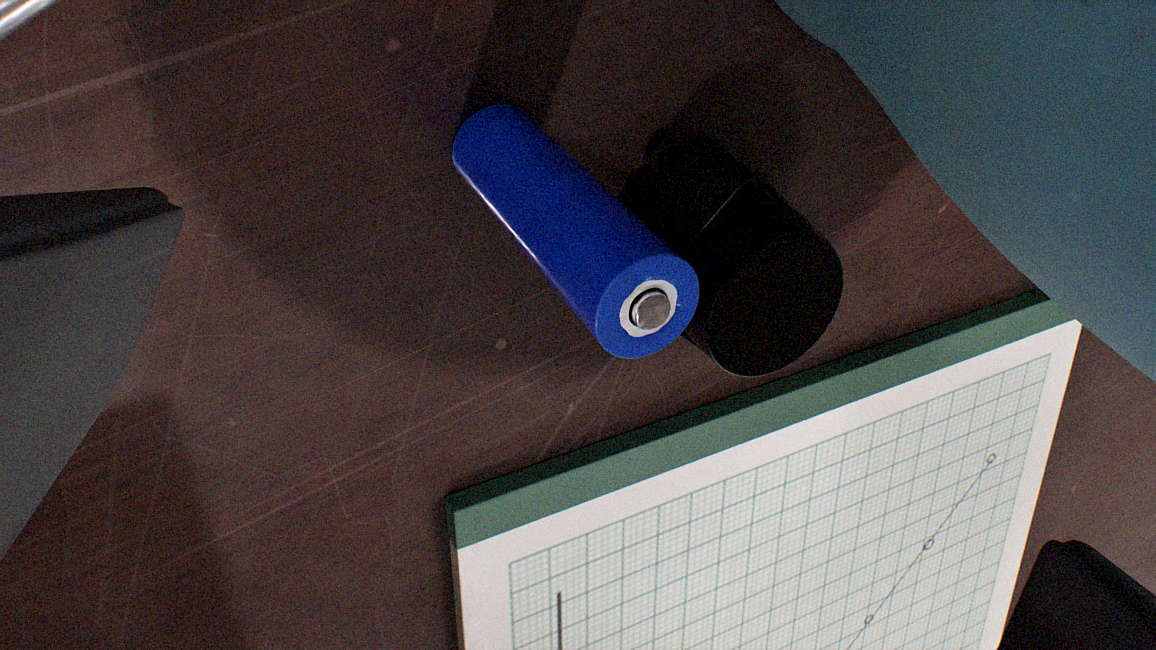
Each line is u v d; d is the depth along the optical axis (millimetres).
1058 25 112
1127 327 128
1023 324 315
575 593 267
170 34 170
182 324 192
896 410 302
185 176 181
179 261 187
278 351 204
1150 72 102
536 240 171
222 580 220
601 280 154
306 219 195
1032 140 123
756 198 220
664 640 294
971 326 303
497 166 187
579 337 240
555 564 259
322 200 195
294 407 211
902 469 316
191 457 204
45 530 195
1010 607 404
